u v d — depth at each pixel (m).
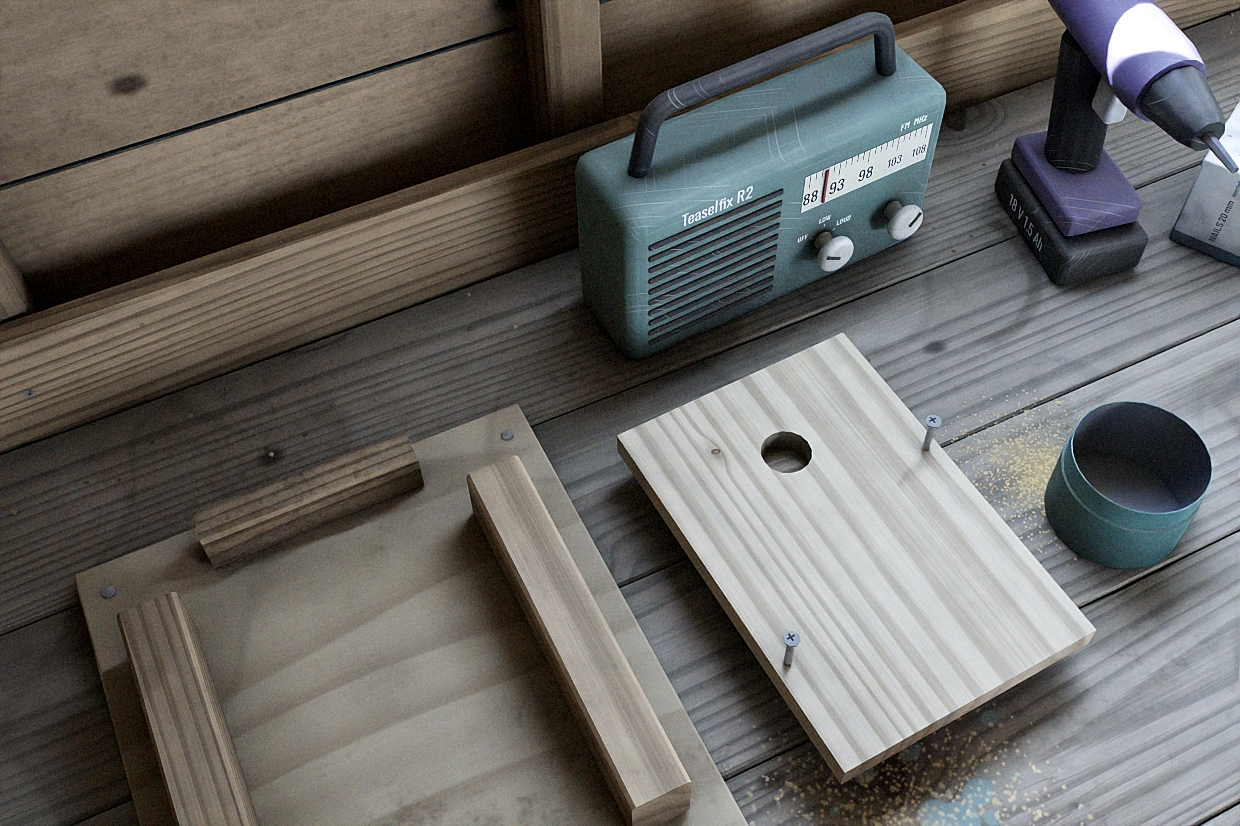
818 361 0.751
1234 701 0.664
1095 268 0.823
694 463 0.710
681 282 0.754
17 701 0.673
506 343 0.810
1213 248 0.839
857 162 0.757
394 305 0.824
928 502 0.693
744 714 0.663
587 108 0.802
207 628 0.683
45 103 0.688
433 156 0.835
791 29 0.894
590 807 0.624
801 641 0.646
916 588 0.663
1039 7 0.891
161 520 0.737
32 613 0.703
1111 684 0.670
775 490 0.699
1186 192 0.880
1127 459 0.747
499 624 0.682
